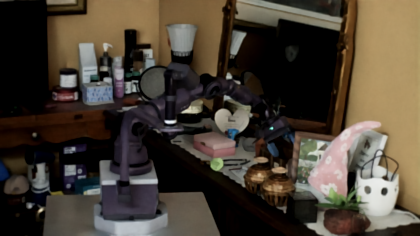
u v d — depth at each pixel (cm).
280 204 277.7
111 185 259.5
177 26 390.2
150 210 263.4
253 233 288.2
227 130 350.8
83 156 409.6
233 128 344.8
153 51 455.6
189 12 419.2
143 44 446.8
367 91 299.3
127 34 436.4
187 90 273.6
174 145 344.6
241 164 321.4
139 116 231.1
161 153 341.3
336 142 273.6
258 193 292.2
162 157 344.0
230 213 297.3
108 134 406.6
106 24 440.0
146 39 452.2
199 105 374.2
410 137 281.2
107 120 404.4
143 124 263.2
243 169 314.3
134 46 438.7
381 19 288.9
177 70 216.5
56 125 393.6
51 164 444.4
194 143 339.5
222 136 338.2
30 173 424.8
